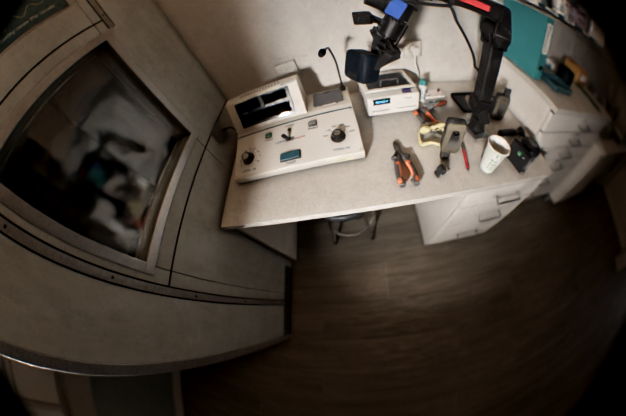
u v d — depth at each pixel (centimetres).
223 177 76.3
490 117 50.5
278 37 58.5
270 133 70.8
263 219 63.6
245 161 70.2
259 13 48.8
